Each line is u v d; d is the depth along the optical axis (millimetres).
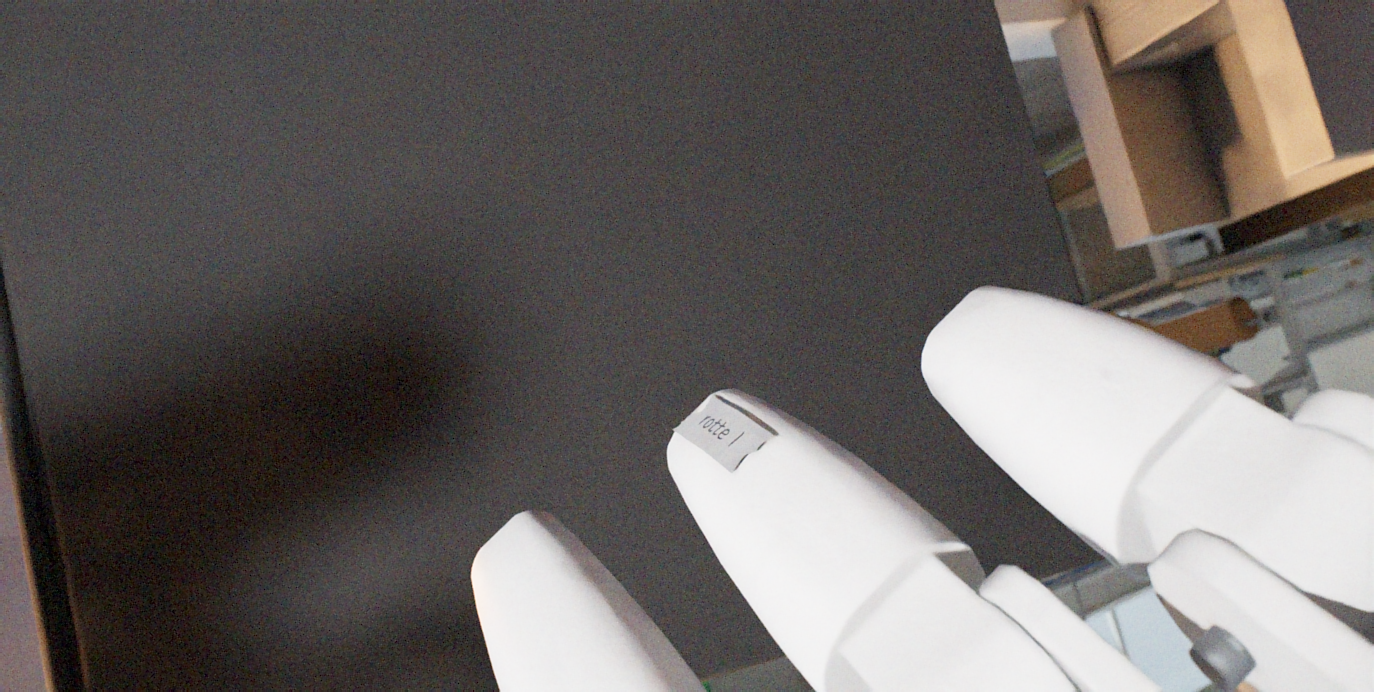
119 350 219
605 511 209
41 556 216
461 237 217
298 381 216
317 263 218
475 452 212
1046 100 4903
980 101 213
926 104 214
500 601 91
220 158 222
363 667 209
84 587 214
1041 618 64
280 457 214
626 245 215
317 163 220
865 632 72
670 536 208
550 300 214
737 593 206
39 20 227
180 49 225
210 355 218
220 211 221
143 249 221
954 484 206
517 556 94
